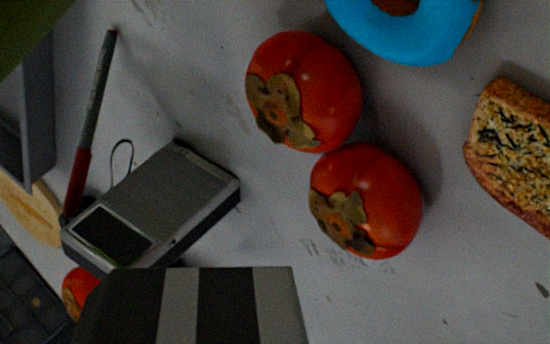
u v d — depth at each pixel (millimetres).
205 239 948
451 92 630
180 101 839
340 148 689
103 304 75
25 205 1161
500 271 697
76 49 902
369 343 864
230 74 771
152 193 837
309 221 816
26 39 590
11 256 3654
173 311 73
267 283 79
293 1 677
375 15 590
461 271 725
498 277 702
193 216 822
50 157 1045
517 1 557
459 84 621
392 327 826
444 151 665
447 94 633
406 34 577
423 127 665
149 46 822
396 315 812
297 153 773
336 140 665
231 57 758
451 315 764
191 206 827
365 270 804
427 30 563
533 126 582
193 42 779
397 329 823
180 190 839
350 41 663
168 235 809
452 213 695
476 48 596
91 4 843
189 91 822
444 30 557
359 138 714
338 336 891
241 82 768
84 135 841
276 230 857
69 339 3873
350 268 817
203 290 78
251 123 790
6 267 3636
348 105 651
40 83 945
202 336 69
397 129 682
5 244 3731
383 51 592
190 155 863
